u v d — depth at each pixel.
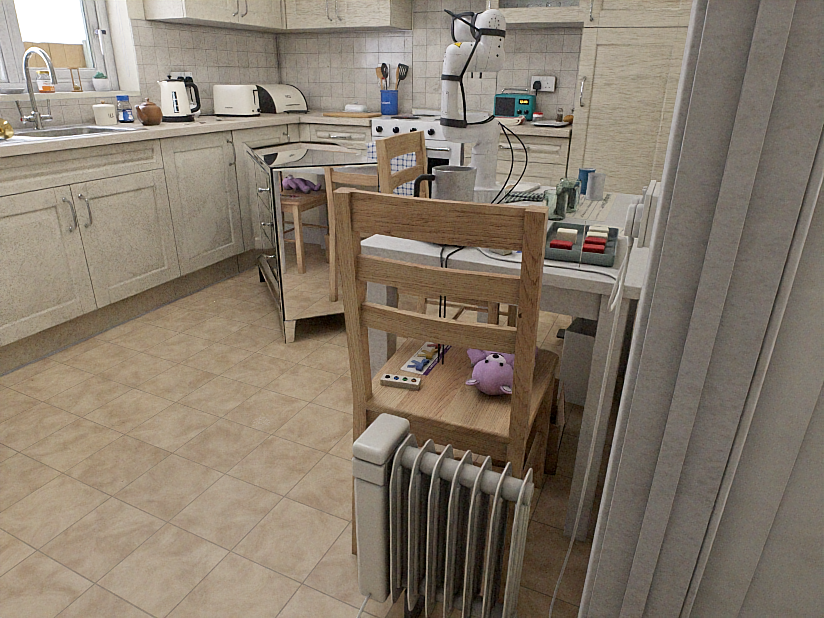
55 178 2.212
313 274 2.457
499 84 3.505
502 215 0.940
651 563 0.739
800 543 0.736
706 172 0.559
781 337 0.650
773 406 0.681
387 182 1.943
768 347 0.598
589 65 2.739
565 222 1.657
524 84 3.440
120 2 2.956
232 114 3.385
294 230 2.350
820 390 0.659
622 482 0.727
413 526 1.066
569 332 2.010
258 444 1.840
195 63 3.429
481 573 1.133
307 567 1.379
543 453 1.603
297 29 3.690
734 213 0.551
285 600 1.289
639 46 2.624
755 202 0.549
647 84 2.661
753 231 0.559
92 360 2.356
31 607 1.250
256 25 3.427
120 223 2.526
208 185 2.975
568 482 1.687
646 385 0.666
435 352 1.494
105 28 3.030
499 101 3.403
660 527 0.713
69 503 1.565
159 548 1.423
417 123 3.215
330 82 4.003
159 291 2.880
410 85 3.756
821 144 0.515
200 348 2.477
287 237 2.350
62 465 1.718
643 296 0.639
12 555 1.386
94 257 2.435
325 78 4.008
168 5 2.961
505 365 1.277
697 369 0.621
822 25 0.478
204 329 2.663
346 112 3.649
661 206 0.595
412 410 1.235
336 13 3.430
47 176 2.187
